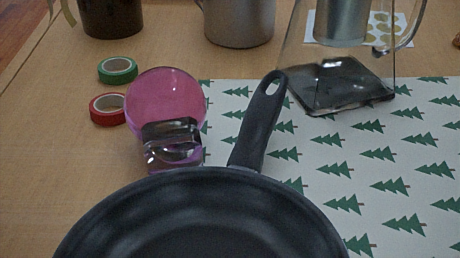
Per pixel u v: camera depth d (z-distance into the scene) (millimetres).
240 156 439
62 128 537
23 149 510
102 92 591
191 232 418
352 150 503
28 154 504
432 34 691
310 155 498
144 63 643
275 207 413
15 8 2911
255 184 418
